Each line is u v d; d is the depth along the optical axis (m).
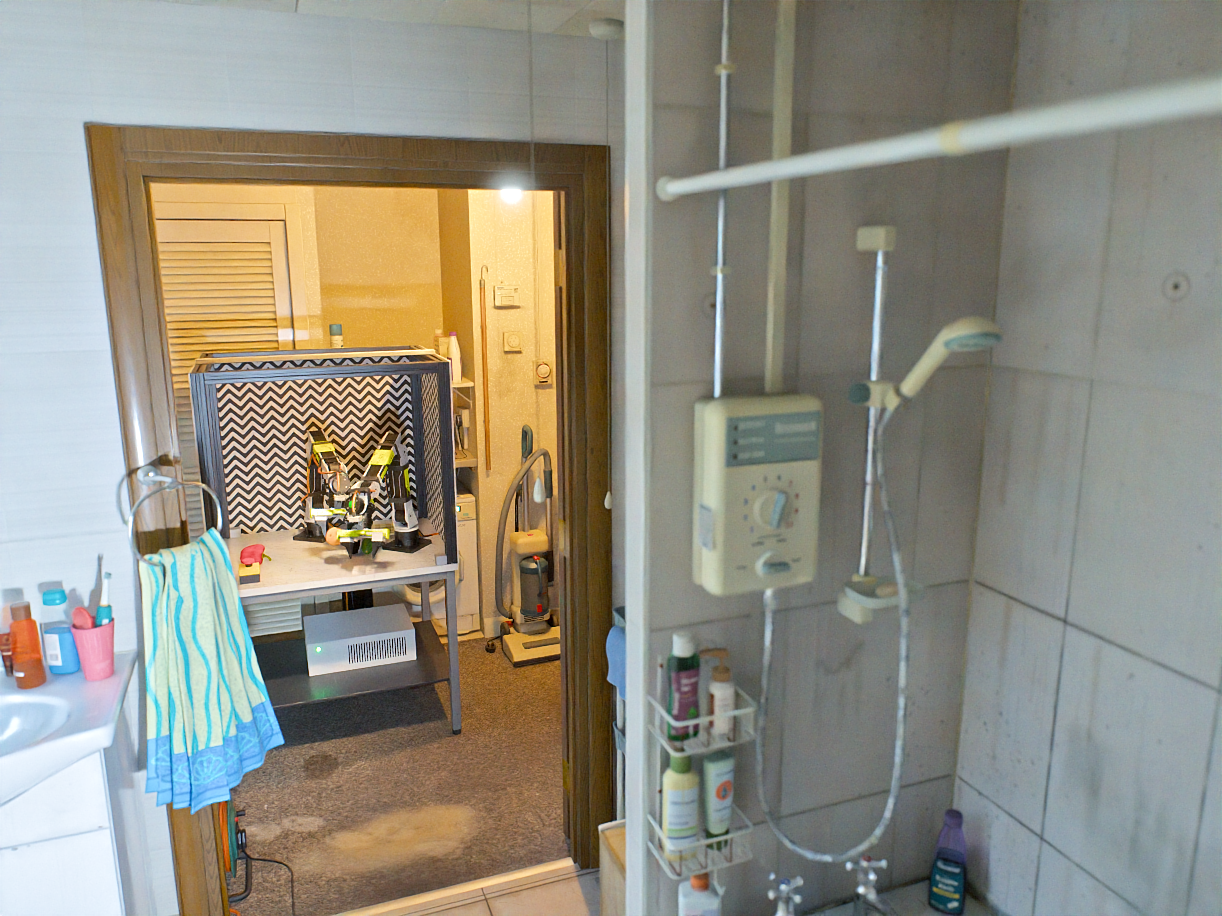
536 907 2.581
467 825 2.956
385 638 3.596
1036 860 1.663
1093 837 1.538
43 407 1.996
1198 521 1.316
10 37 1.844
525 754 3.378
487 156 2.208
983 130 0.760
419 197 4.634
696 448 1.470
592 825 2.709
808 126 1.447
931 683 1.780
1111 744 1.488
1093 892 1.547
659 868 1.635
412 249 4.672
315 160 2.079
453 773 3.256
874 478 1.548
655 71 1.341
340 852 2.826
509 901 2.606
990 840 1.771
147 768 2.041
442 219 4.586
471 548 4.379
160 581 1.991
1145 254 1.362
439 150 2.166
